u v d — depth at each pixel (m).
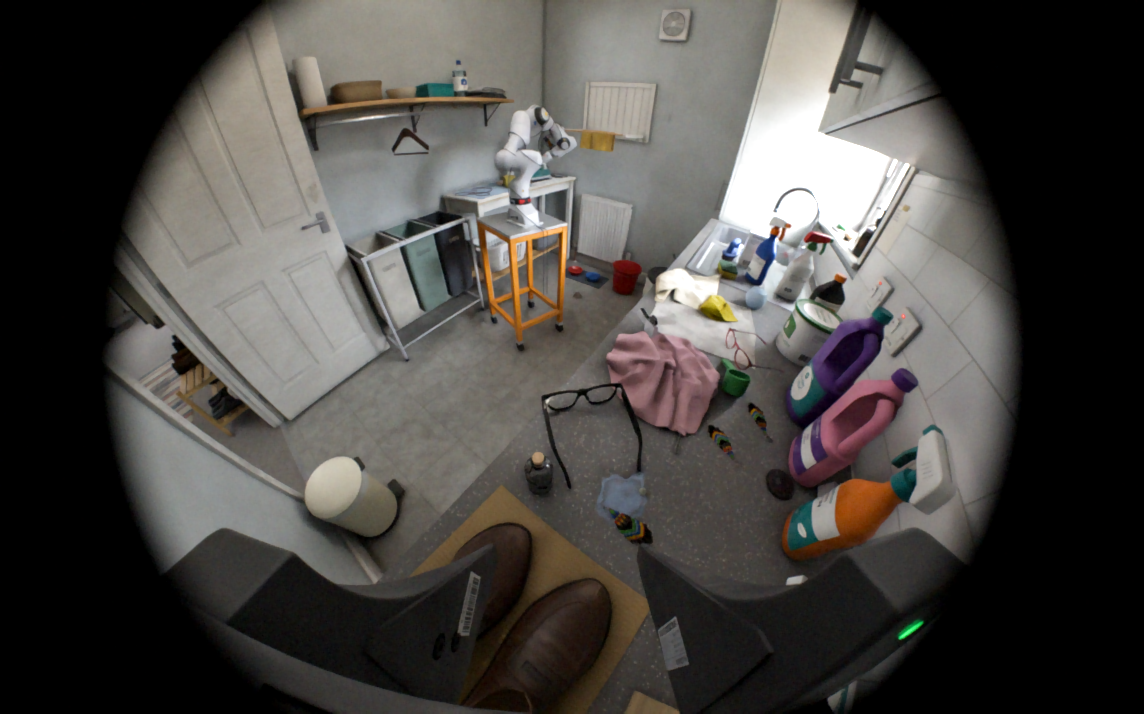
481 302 2.183
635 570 0.315
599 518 0.367
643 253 2.478
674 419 0.489
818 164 1.035
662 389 0.518
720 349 0.641
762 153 1.172
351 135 1.155
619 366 0.560
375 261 1.337
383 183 1.446
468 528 0.344
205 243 0.737
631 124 1.844
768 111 1.034
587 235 2.617
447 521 0.350
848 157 0.929
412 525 1.062
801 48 0.780
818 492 0.372
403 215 1.665
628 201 2.264
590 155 2.195
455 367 1.771
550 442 0.415
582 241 2.698
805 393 0.459
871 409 0.299
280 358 1.208
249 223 0.862
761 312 0.781
